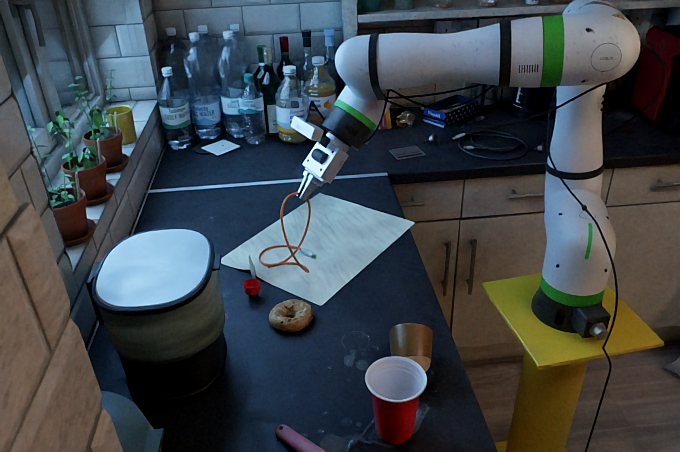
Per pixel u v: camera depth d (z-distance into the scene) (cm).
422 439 93.7
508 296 138.4
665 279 212.8
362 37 110.1
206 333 95.0
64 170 126.7
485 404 215.0
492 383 223.7
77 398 43.6
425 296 125.1
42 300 39.2
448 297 206.4
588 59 98.7
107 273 96.7
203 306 93.6
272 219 154.9
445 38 106.2
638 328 127.5
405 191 182.1
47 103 147.2
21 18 136.2
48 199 101.3
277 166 182.8
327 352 111.4
